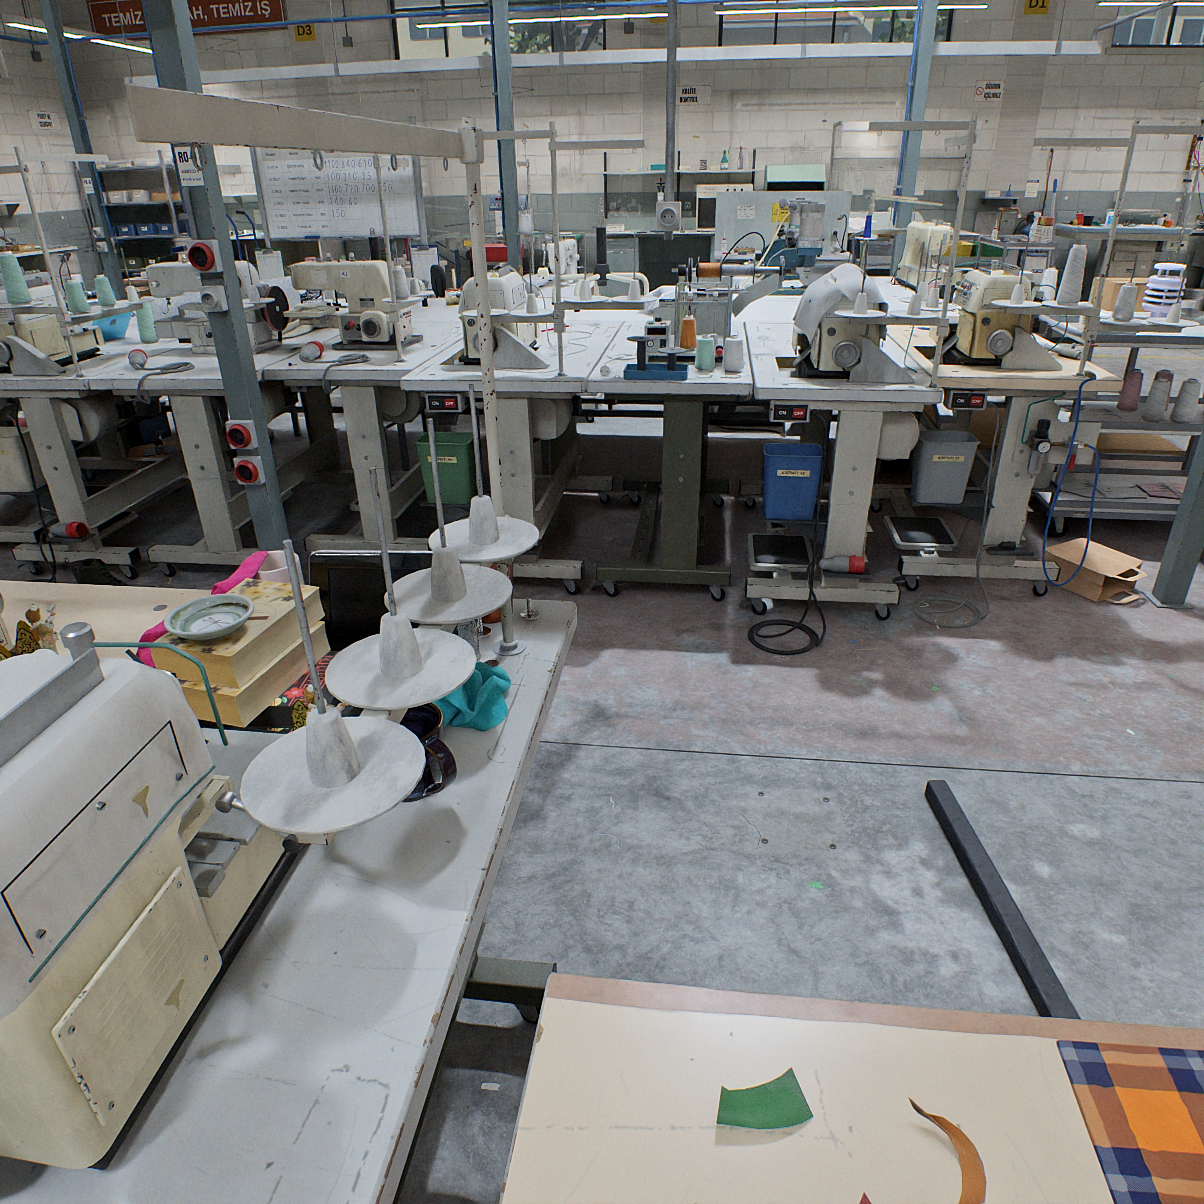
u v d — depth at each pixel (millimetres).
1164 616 2775
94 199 5917
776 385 2471
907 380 2470
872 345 2438
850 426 2488
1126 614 2792
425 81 9093
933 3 4657
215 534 3060
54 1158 522
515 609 1279
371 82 9167
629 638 2710
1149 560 3176
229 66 9264
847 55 4911
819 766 2110
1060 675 2463
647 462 4351
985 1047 623
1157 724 2234
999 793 2002
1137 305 3795
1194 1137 555
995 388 2558
